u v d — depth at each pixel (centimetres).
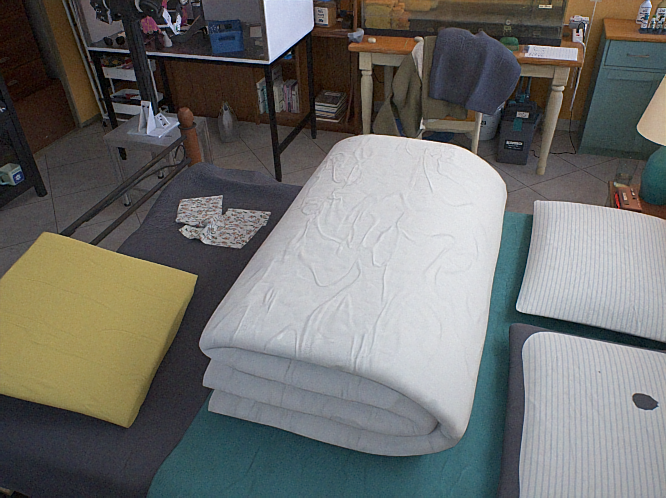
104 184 373.8
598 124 366.7
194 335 165.4
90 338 148.2
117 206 350.6
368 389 115.7
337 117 423.5
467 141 405.7
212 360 133.8
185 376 152.8
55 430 140.2
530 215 205.1
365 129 385.0
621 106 355.8
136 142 315.8
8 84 490.9
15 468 144.5
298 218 151.6
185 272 174.9
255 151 405.0
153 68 432.1
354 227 145.2
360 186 161.7
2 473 148.6
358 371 110.6
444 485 122.7
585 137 373.6
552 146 394.7
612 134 367.4
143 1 279.8
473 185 168.3
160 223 214.2
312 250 137.6
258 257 141.4
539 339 141.7
